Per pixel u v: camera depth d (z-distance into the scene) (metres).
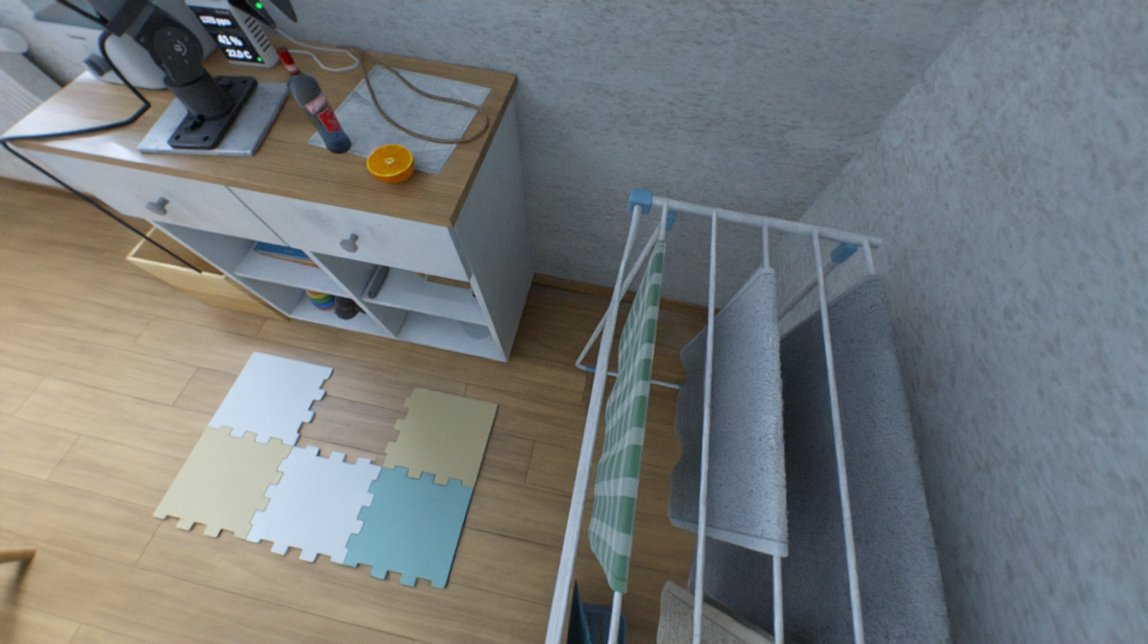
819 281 0.438
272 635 0.956
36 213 1.512
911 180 0.599
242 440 1.153
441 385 1.269
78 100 0.665
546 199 1.059
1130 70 0.349
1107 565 0.303
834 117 0.707
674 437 1.226
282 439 1.170
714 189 0.912
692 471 0.502
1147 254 0.316
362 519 1.074
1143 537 0.287
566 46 0.690
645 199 0.480
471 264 0.733
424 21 0.700
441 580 1.018
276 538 1.043
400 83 0.720
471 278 0.779
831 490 0.423
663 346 1.369
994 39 0.498
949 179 0.529
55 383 1.213
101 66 0.631
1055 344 0.369
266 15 0.515
